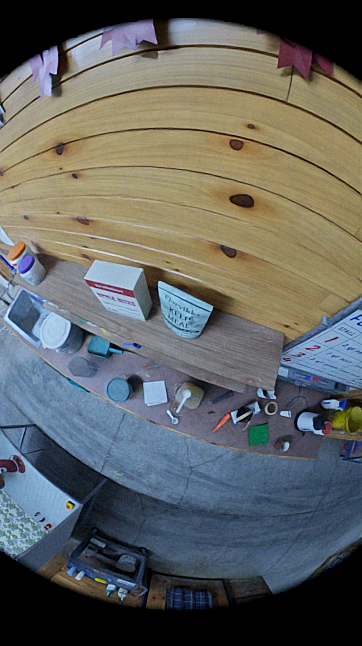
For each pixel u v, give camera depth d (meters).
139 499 1.418
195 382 1.236
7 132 0.158
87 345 1.339
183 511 1.347
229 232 0.373
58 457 1.572
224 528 1.173
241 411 1.019
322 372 0.810
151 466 1.638
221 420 1.119
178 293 0.478
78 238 0.603
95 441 1.736
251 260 0.419
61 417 1.827
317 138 0.121
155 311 0.688
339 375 0.753
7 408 1.758
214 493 1.464
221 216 0.345
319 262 0.321
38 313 1.742
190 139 0.212
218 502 1.396
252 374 0.589
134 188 0.345
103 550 0.752
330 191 0.184
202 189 0.301
